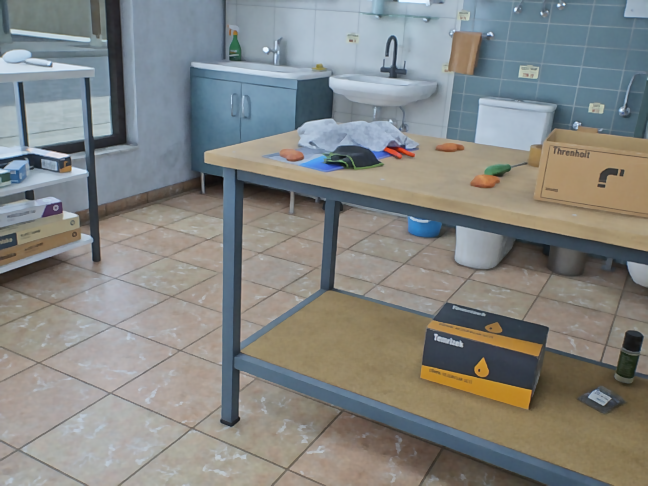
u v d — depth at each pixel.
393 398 1.736
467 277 3.222
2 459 1.785
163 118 4.053
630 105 3.323
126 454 1.828
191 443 1.888
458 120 3.771
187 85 4.182
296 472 1.797
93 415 1.987
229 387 1.929
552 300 3.018
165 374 2.225
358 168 1.605
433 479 1.805
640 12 3.180
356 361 1.907
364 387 1.778
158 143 4.062
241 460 1.831
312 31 4.070
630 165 1.331
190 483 1.733
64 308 2.651
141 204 4.031
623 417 1.721
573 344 2.617
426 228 3.737
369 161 1.637
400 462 1.863
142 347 2.388
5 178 2.672
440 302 2.920
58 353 2.319
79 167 3.562
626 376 1.876
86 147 2.942
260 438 1.927
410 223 3.787
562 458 1.543
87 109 2.880
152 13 3.790
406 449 1.920
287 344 1.978
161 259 3.205
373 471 1.820
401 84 3.762
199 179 4.477
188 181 4.379
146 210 3.930
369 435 1.972
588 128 3.363
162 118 4.046
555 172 1.396
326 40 4.040
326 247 2.336
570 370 1.935
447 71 3.725
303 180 1.566
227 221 1.762
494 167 1.591
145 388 2.139
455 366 1.781
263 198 4.328
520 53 3.510
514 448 1.567
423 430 1.640
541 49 3.454
